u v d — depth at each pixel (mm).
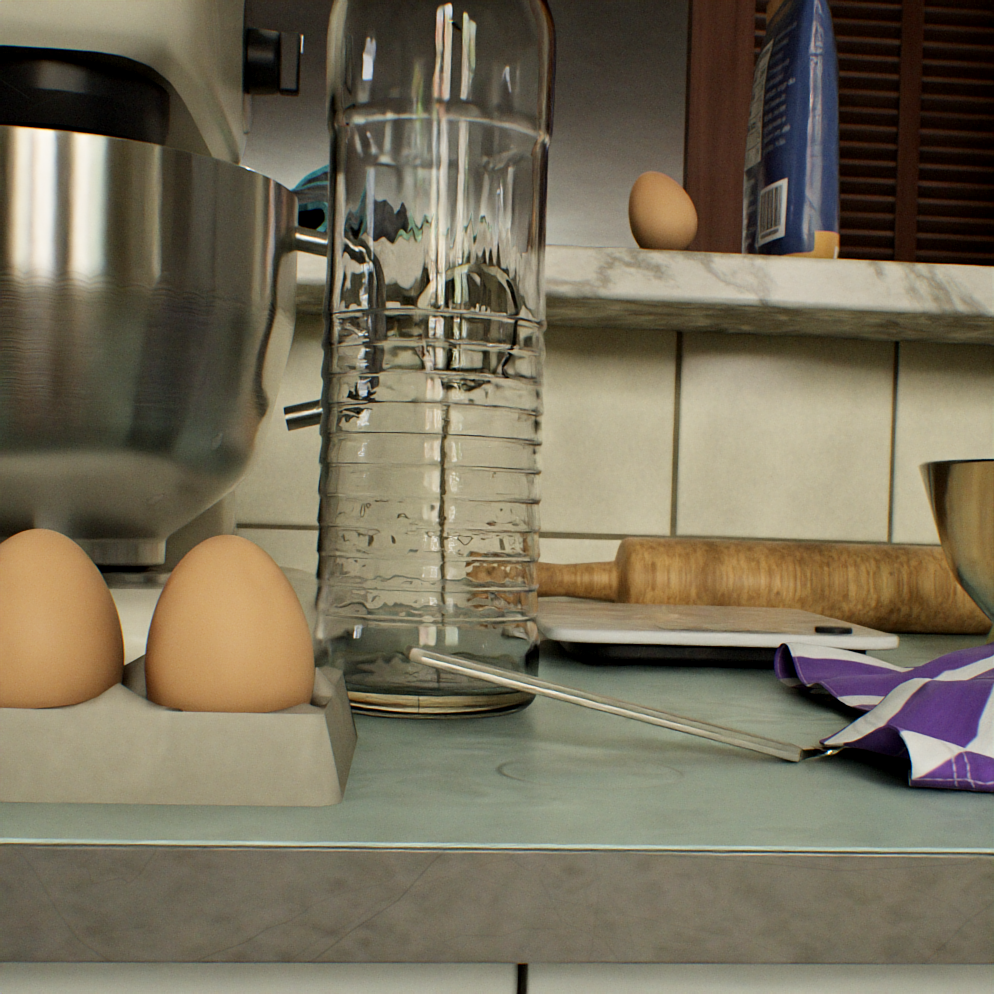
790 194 990
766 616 818
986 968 378
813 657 615
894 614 967
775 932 320
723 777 407
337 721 392
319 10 6016
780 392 1073
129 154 536
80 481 556
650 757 438
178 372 559
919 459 1085
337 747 375
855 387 1079
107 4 558
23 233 524
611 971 368
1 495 556
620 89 6987
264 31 770
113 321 538
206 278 559
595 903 316
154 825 323
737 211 2323
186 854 308
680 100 7138
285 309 609
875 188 2357
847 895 322
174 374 558
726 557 956
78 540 584
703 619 776
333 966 363
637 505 1065
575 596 964
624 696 586
